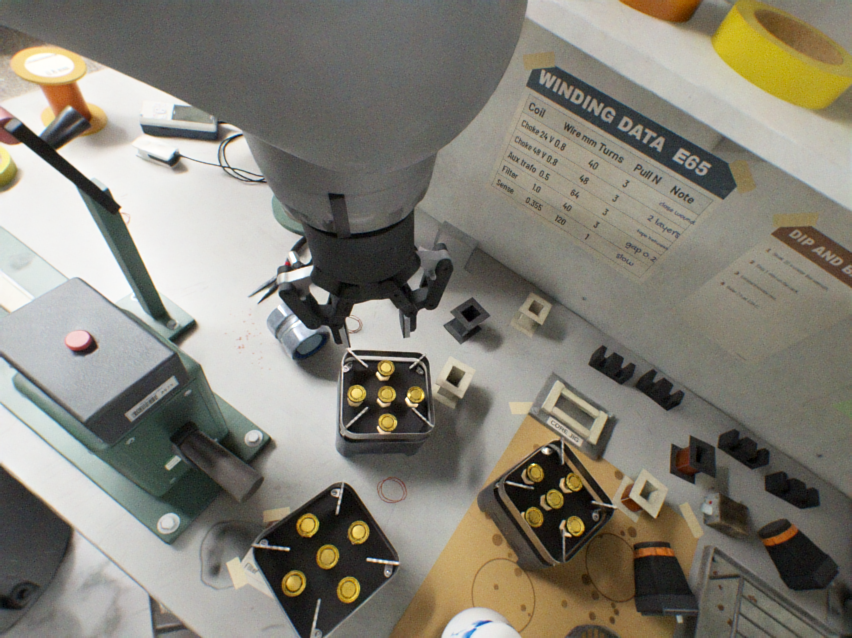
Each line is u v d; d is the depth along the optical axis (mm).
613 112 555
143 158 732
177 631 626
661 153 556
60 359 311
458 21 126
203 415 443
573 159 621
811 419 687
